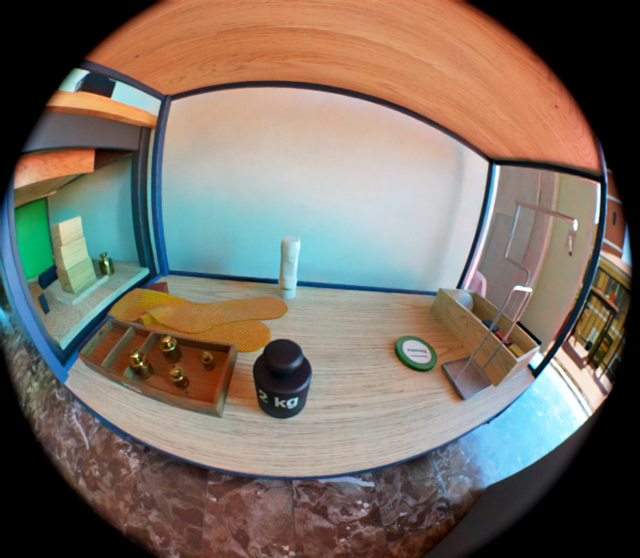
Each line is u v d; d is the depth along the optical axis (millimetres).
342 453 152
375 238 540
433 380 252
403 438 165
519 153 212
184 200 440
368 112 367
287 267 397
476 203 490
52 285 204
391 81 215
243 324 334
